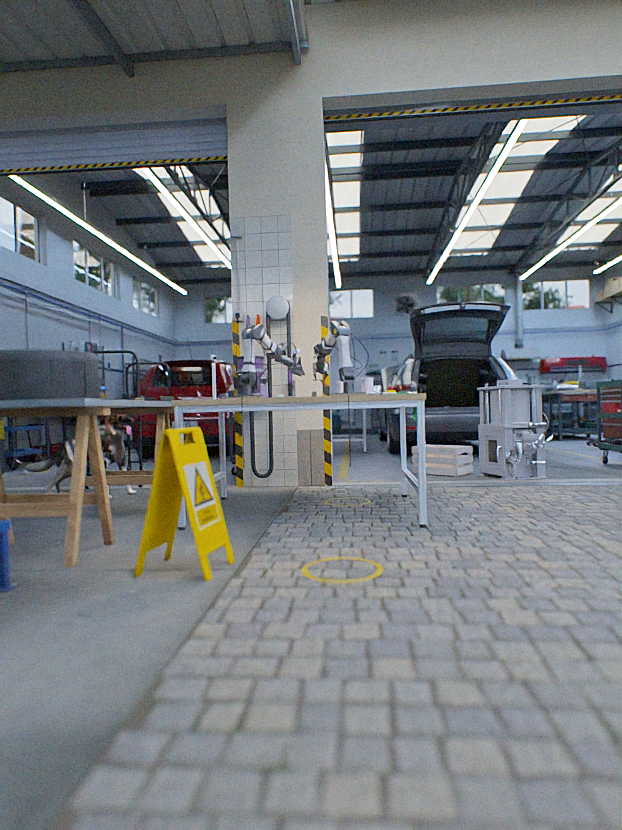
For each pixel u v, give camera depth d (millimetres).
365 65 4528
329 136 7631
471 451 5152
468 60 4461
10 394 2315
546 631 1553
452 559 2298
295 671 1349
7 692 1286
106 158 4978
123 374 10846
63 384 2387
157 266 12887
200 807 899
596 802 890
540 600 1797
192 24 4255
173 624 1667
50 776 984
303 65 4569
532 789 920
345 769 986
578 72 4394
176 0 4002
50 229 8418
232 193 4631
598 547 2438
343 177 9345
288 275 4603
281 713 1168
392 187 9787
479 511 3321
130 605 1843
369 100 4627
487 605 1775
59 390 2377
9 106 4777
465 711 1156
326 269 4623
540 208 10621
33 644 1551
